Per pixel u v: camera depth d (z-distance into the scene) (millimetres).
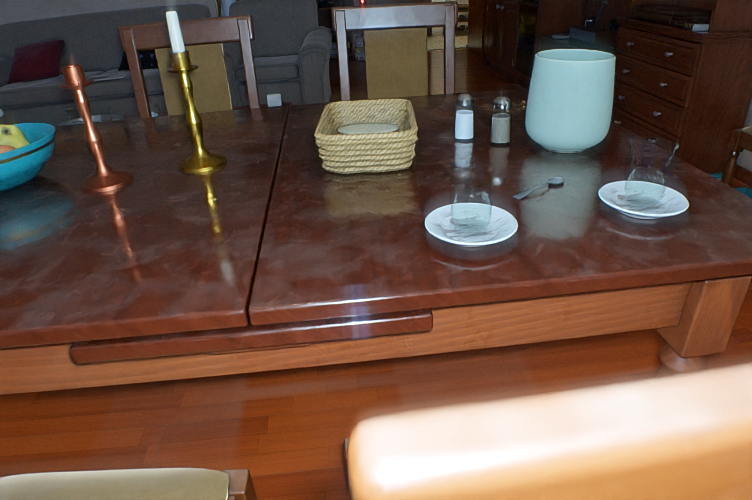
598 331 689
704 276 573
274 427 1358
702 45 2329
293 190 807
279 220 715
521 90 1333
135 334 533
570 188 764
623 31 2933
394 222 692
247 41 1525
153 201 799
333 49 6393
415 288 551
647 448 133
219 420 1387
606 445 132
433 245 632
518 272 569
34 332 520
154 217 745
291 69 3946
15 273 621
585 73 807
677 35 2457
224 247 653
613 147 916
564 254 598
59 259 647
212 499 680
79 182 894
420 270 583
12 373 627
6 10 4253
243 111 1276
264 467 1248
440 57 6348
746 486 152
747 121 2554
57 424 1391
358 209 733
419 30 1590
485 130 1036
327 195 783
